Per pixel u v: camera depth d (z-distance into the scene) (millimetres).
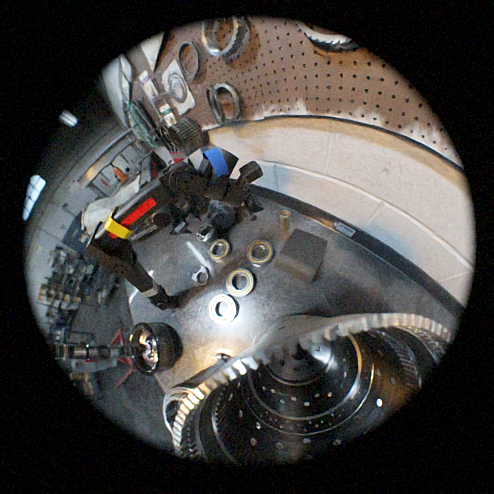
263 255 490
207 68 168
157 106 432
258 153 437
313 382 200
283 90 167
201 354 341
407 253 236
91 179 691
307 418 92
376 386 66
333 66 70
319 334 54
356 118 130
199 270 510
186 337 385
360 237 369
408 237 211
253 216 283
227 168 227
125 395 644
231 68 155
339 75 80
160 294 357
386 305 257
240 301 420
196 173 203
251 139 395
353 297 317
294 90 155
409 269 242
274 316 366
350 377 126
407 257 241
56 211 1197
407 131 73
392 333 63
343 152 227
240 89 210
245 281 455
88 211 473
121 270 196
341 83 91
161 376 298
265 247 482
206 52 115
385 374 64
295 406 130
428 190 106
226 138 466
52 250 1250
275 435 63
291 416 103
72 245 1584
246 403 117
